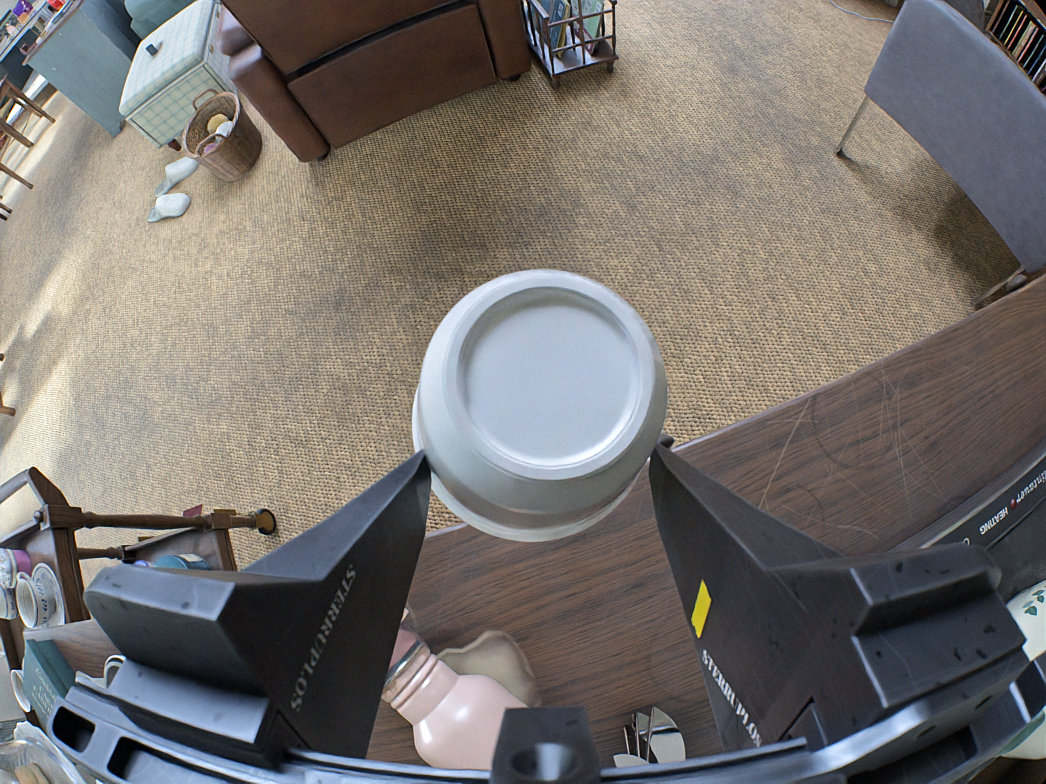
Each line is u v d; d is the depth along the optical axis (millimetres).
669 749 263
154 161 1780
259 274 1488
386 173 1484
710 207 1282
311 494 1297
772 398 1151
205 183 1653
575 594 315
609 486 87
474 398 85
